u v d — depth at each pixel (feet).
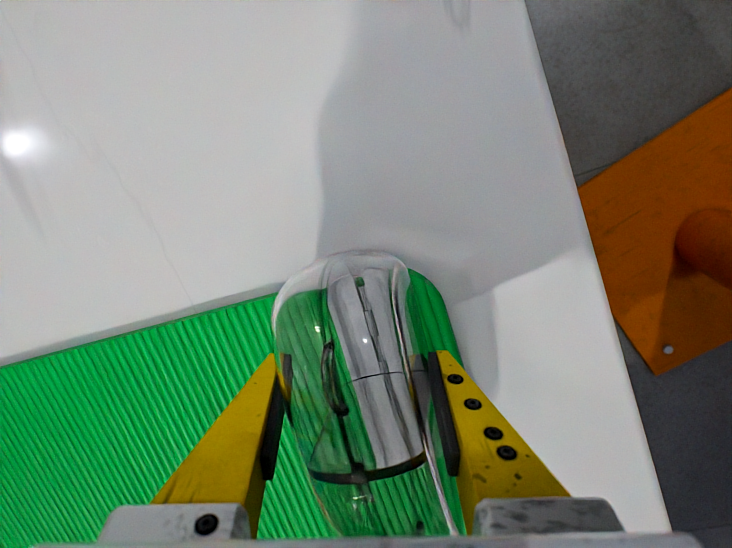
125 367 0.520
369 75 0.400
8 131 0.472
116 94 0.442
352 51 0.397
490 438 0.305
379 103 0.406
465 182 0.414
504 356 0.457
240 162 0.442
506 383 0.466
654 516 0.484
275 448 0.327
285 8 0.395
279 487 0.535
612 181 3.127
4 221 0.505
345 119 0.414
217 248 0.473
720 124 2.926
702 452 3.646
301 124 0.422
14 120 0.467
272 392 0.357
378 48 0.393
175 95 0.433
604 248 3.265
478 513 0.253
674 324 3.344
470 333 0.456
